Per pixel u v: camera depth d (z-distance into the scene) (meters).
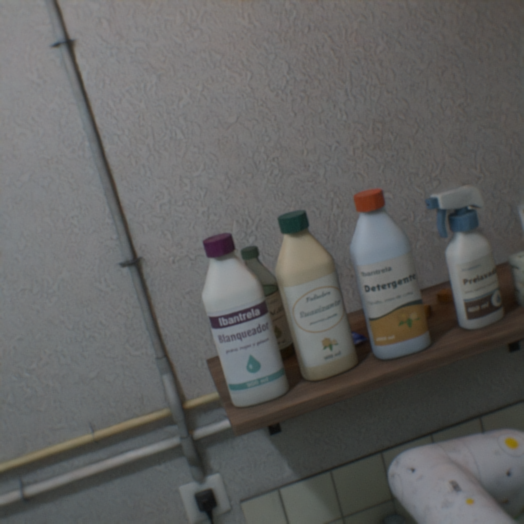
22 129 1.210
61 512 1.359
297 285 1.092
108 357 1.318
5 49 1.180
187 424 1.375
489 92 1.364
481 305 1.155
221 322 1.074
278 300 1.230
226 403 1.144
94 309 1.295
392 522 1.462
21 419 1.308
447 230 1.403
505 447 1.089
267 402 1.109
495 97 1.369
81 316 1.293
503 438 1.104
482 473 1.063
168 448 1.347
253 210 1.318
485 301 1.156
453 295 1.184
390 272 1.102
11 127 1.206
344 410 1.436
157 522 1.402
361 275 1.111
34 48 1.189
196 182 1.286
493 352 1.478
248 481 1.424
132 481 1.375
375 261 1.096
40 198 1.238
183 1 1.221
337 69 1.297
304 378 1.157
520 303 1.208
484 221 1.416
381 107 1.328
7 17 1.171
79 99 1.201
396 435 1.471
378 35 1.300
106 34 1.207
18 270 1.254
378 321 1.123
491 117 1.375
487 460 1.073
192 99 1.256
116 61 1.219
